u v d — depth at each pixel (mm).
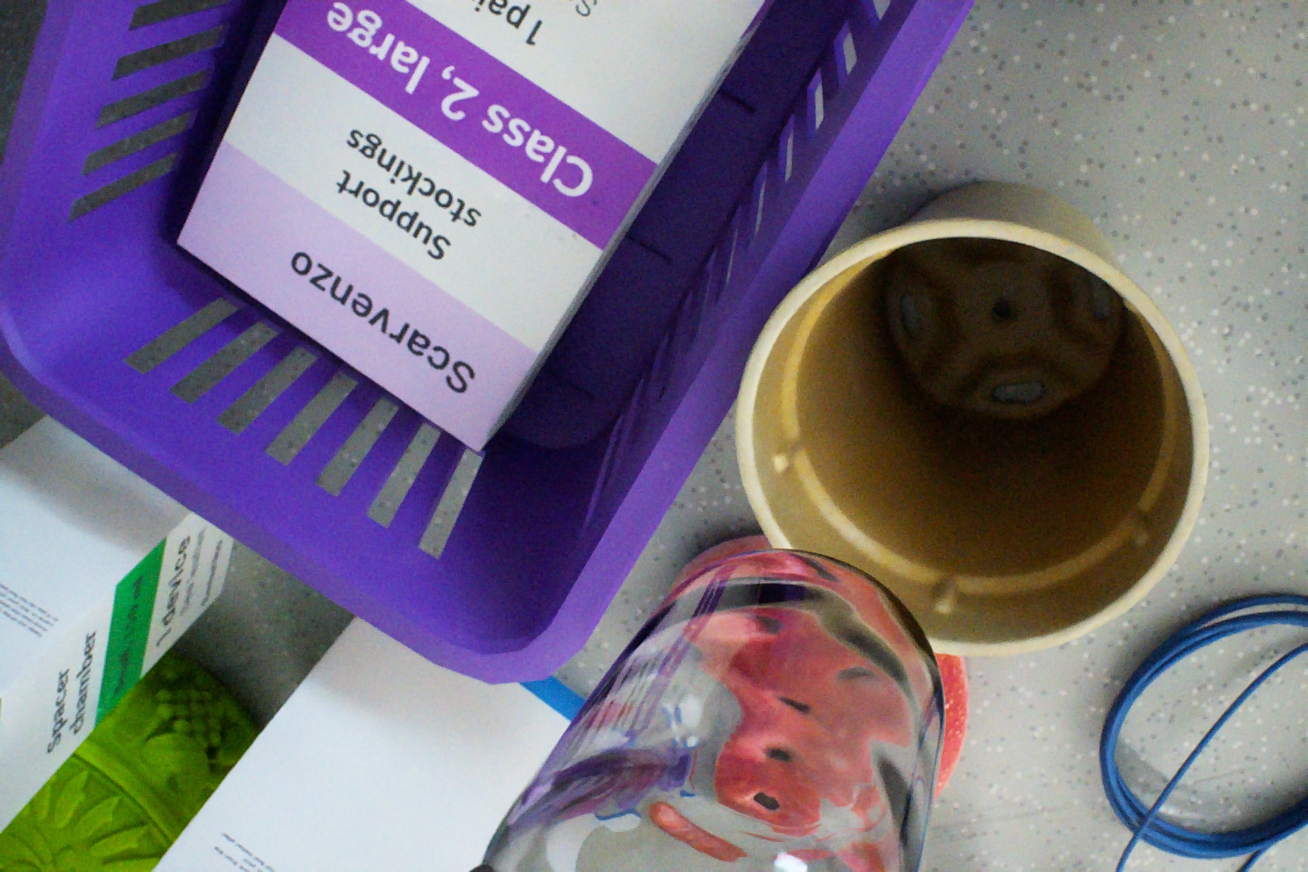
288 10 351
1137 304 272
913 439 363
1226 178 338
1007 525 340
